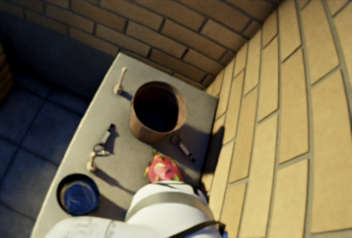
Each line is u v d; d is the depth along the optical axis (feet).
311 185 0.927
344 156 0.804
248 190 1.353
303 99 1.206
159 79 2.382
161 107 2.120
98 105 2.042
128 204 1.794
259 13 2.121
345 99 0.903
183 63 2.976
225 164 1.786
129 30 2.736
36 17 2.860
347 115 0.863
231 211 1.421
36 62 3.771
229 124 2.036
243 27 2.312
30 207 3.278
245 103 1.906
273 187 1.170
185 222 0.476
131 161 1.948
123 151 1.958
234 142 1.819
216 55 2.728
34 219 3.227
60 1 2.556
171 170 1.732
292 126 1.216
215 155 2.043
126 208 1.776
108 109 2.061
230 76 2.498
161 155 1.893
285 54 1.567
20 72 4.088
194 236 0.433
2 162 3.366
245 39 2.425
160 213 0.510
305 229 0.844
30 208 3.272
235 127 1.900
